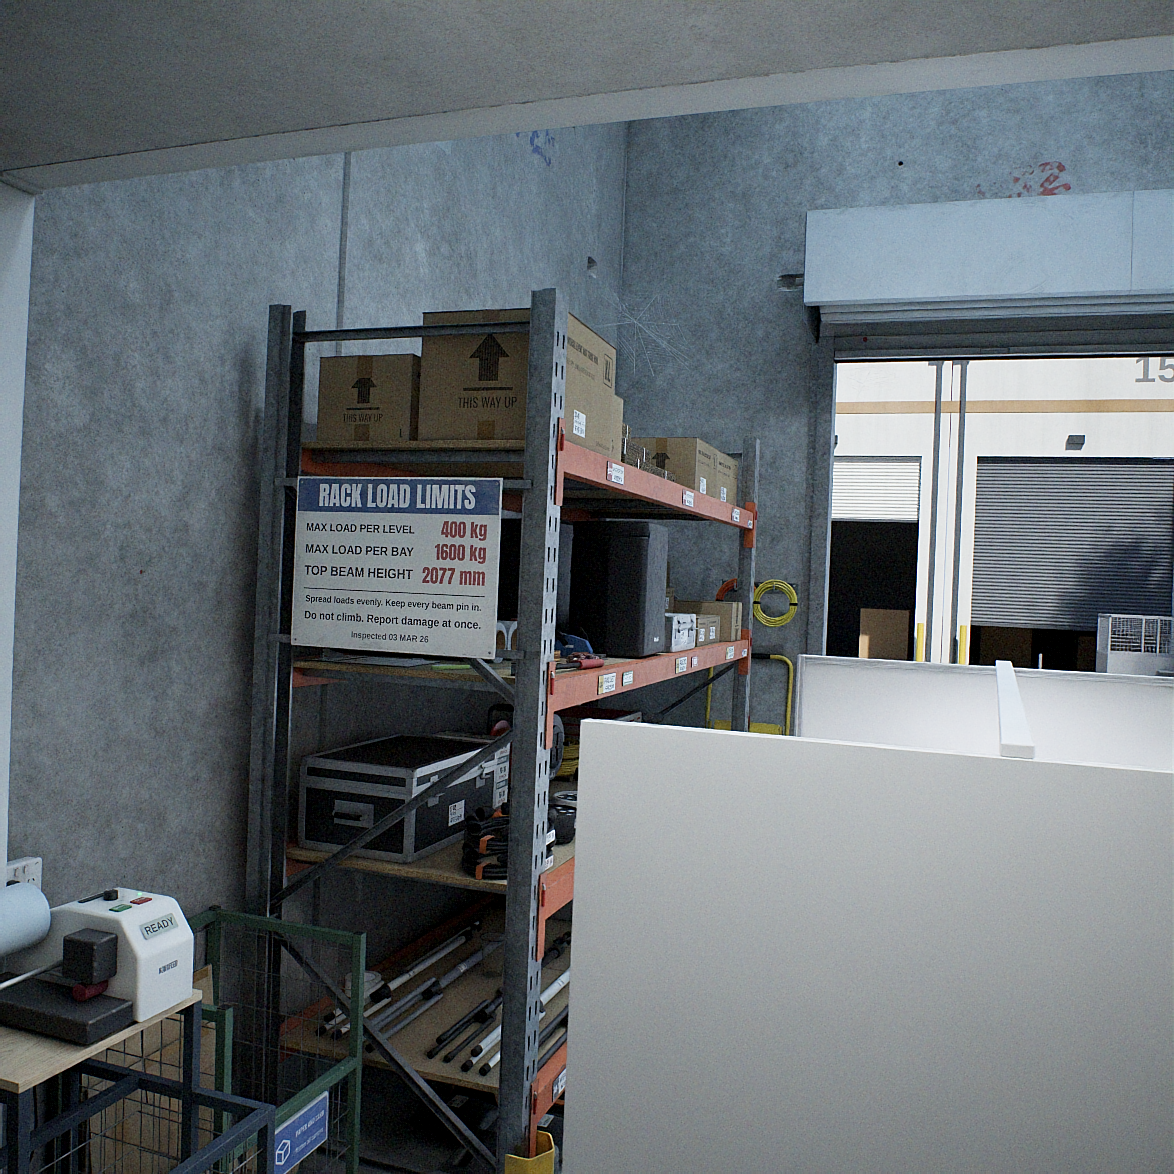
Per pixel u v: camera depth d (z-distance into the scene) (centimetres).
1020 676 264.2
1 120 177.5
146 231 256.6
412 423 295.3
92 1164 238.4
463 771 277.0
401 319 374.2
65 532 237.4
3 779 209.6
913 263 496.8
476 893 452.5
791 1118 125.1
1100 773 113.9
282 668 296.5
